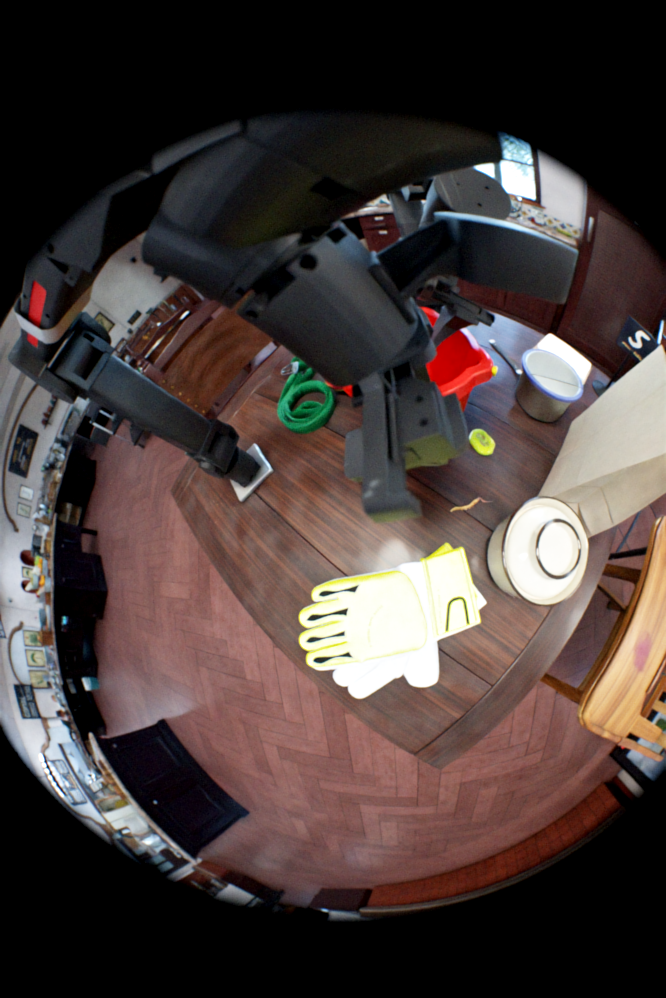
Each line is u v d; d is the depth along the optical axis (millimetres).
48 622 1062
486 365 190
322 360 81
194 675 1225
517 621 251
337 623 270
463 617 240
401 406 85
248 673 1115
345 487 377
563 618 225
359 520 357
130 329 3270
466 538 304
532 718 612
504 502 297
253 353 717
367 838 505
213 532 445
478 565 290
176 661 1304
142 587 1615
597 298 403
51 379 68
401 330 72
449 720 238
